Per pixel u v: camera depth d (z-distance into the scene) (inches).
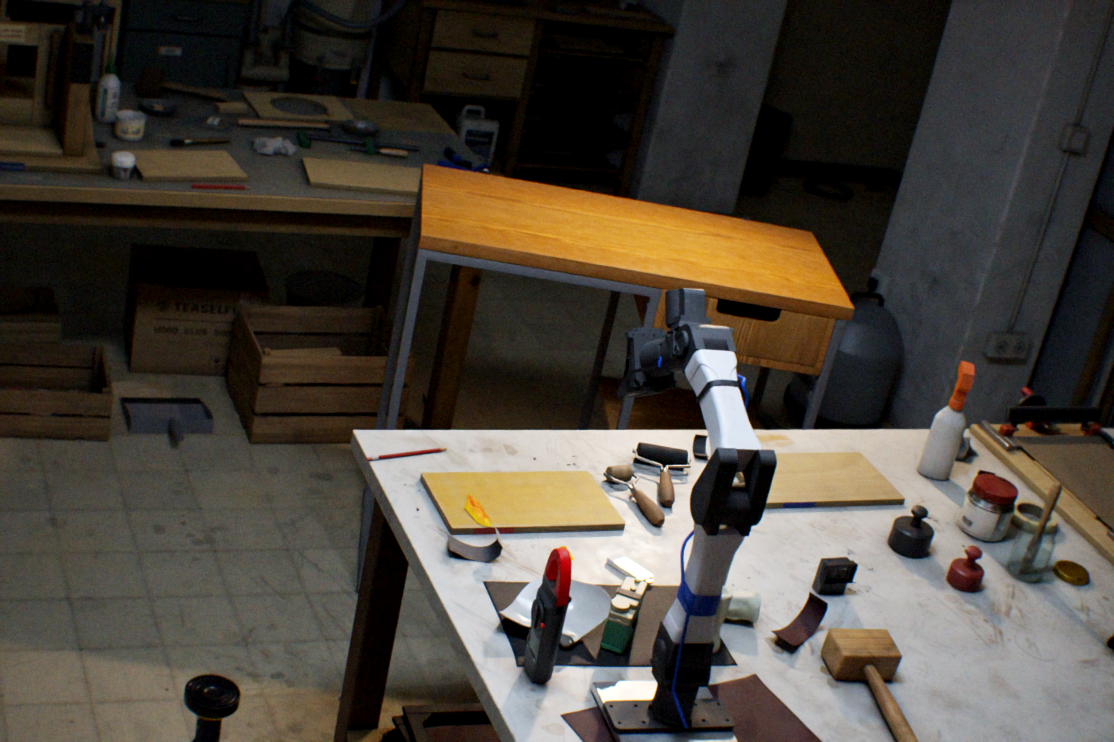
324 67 262.03
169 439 183.02
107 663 144.96
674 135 281.78
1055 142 201.73
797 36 308.79
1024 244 207.78
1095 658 115.76
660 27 269.59
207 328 195.48
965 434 146.74
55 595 152.28
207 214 169.81
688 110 280.42
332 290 211.03
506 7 259.06
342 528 174.08
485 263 148.86
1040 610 120.58
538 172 293.06
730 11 274.15
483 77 261.93
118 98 178.08
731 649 107.88
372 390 188.49
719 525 91.66
